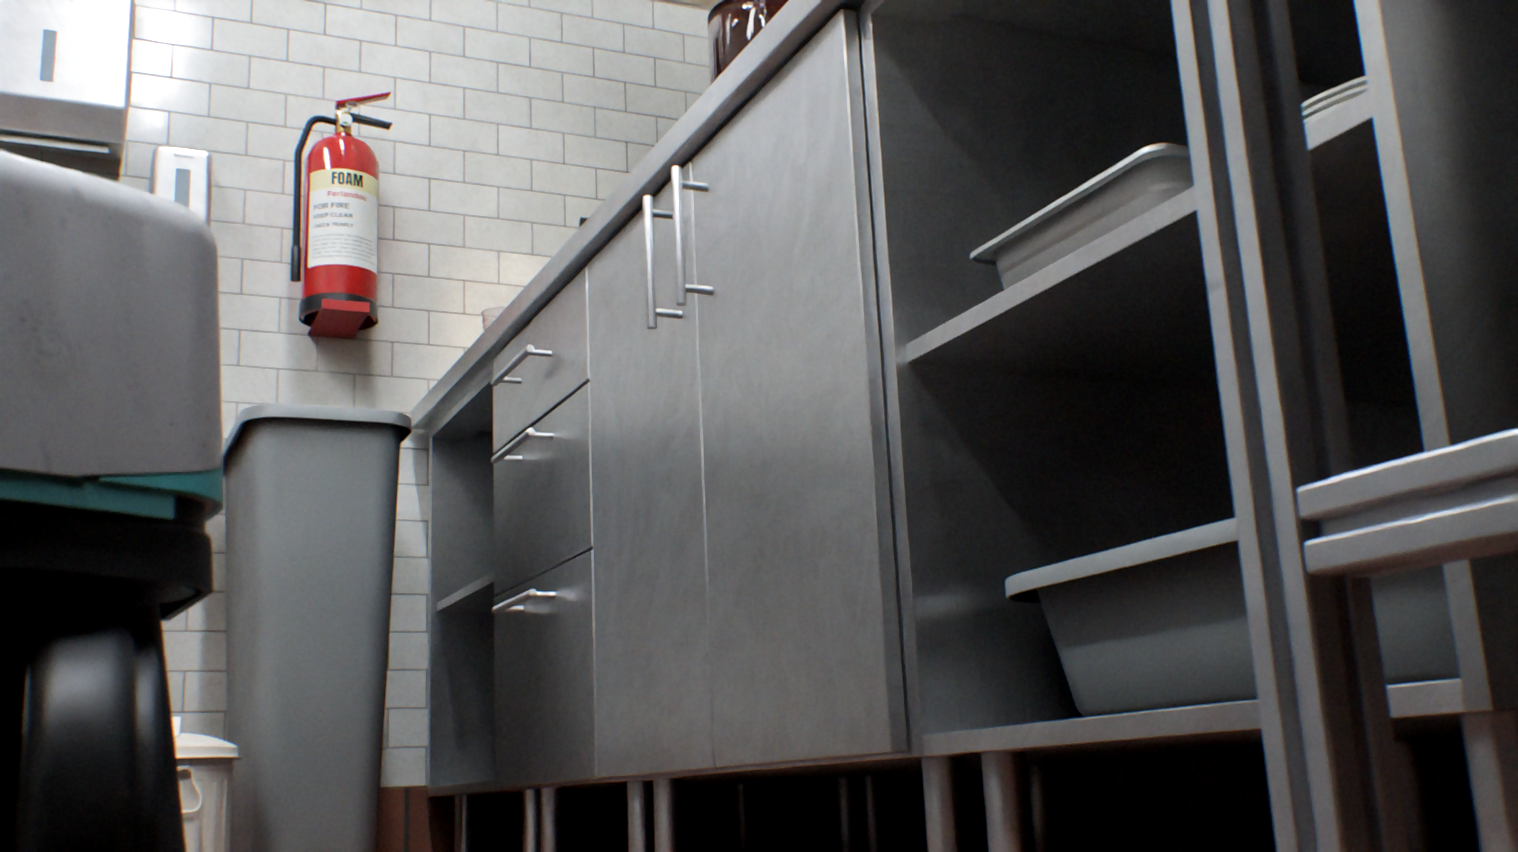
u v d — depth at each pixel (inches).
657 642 72.80
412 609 119.86
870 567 54.51
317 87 127.07
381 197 127.03
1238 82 27.11
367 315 117.55
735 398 66.23
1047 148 60.80
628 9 141.28
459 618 119.69
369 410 100.34
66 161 117.33
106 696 23.02
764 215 64.65
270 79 125.58
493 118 132.97
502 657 96.87
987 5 59.99
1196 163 27.94
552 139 134.82
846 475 56.58
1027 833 50.67
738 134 67.70
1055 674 54.97
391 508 100.86
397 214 127.25
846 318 57.34
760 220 64.99
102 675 23.30
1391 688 34.23
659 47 141.66
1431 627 37.86
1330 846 24.10
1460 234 34.99
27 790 21.92
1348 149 38.21
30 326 24.17
